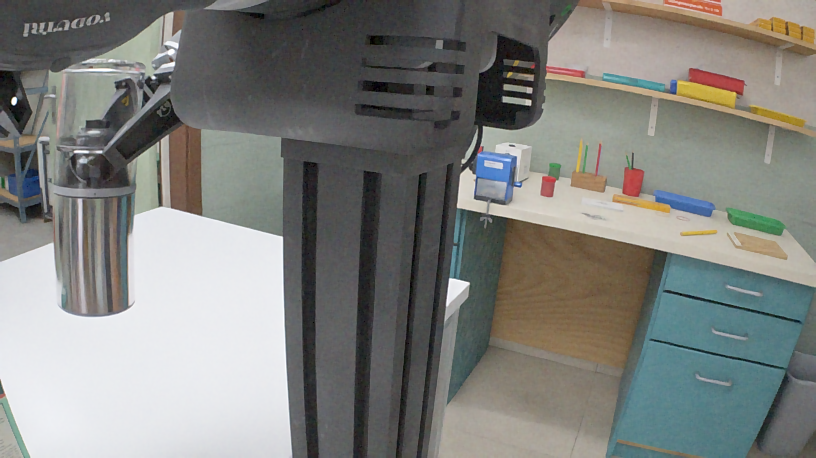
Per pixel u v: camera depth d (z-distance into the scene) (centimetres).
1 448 32.6
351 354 24.0
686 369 131.9
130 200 34.8
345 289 23.1
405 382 25.5
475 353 198.9
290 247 23.8
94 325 67.5
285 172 22.7
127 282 35.8
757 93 147.5
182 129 163.8
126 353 62.3
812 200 147.3
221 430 51.4
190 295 80.8
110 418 49.4
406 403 25.9
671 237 125.0
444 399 102.4
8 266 81.7
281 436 52.0
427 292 25.0
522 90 185.5
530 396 185.7
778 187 152.8
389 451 25.2
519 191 156.9
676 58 157.7
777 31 122.7
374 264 23.2
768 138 149.7
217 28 17.0
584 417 173.6
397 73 14.3
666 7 137.5
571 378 198.1
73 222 31.5
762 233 140.6
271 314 77.8
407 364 25.2
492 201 140.1
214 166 181.3
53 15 7.6
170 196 175.0
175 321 72.3
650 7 139.8
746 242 123.8
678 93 146.6
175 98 18.3
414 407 27.1
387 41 18.3
